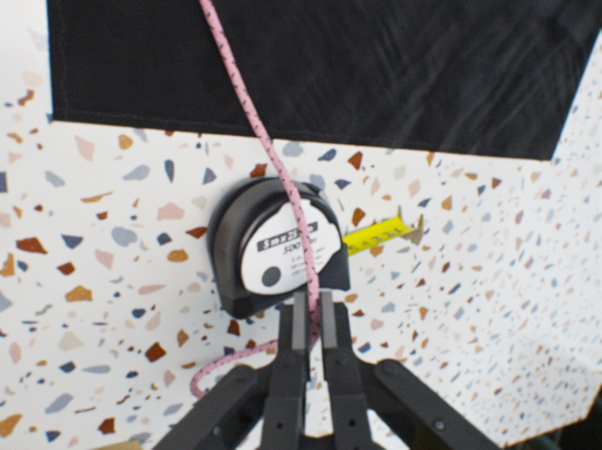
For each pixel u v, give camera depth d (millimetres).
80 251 222
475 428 142
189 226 243
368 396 166
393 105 271
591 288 473
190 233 245
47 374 240
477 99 299
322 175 269
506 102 312
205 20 206
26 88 187
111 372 257
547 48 310
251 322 288
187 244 247
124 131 210
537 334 461
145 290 246
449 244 345
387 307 342
